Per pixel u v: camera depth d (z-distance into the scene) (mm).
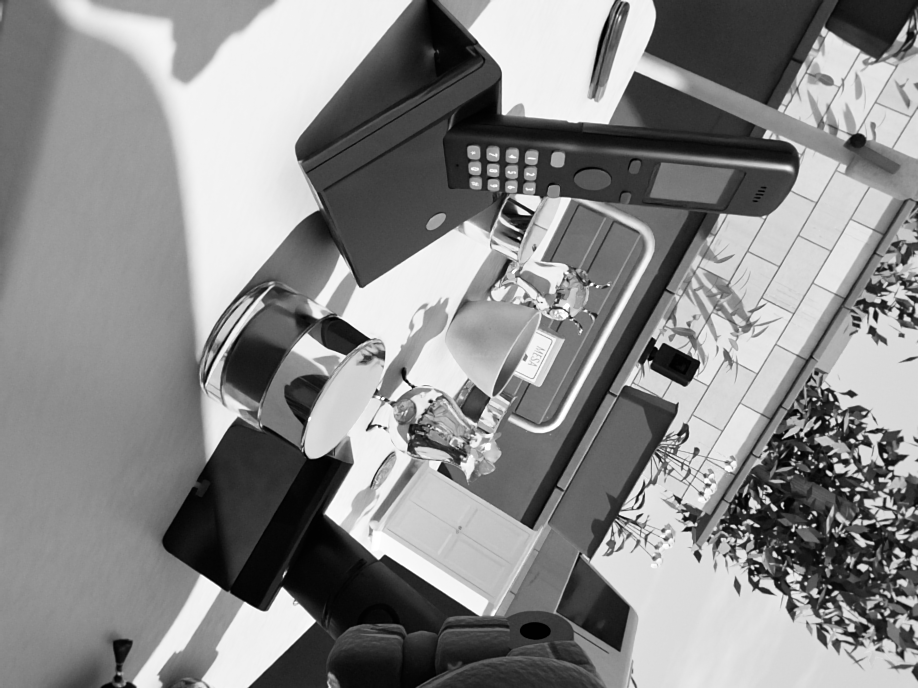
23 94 208
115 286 268
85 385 280
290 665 1489
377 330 541
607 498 2037
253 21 263
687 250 1832
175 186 270
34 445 271
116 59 218
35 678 356
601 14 651
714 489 1953
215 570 409
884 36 1703
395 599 390
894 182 1244
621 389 1927
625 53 811
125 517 355
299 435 334
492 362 684
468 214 413
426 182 359
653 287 1887
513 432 2052
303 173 336
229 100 273
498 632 154
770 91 1748
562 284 775
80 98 214
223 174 291
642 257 1339
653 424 1972
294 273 384
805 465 5626
